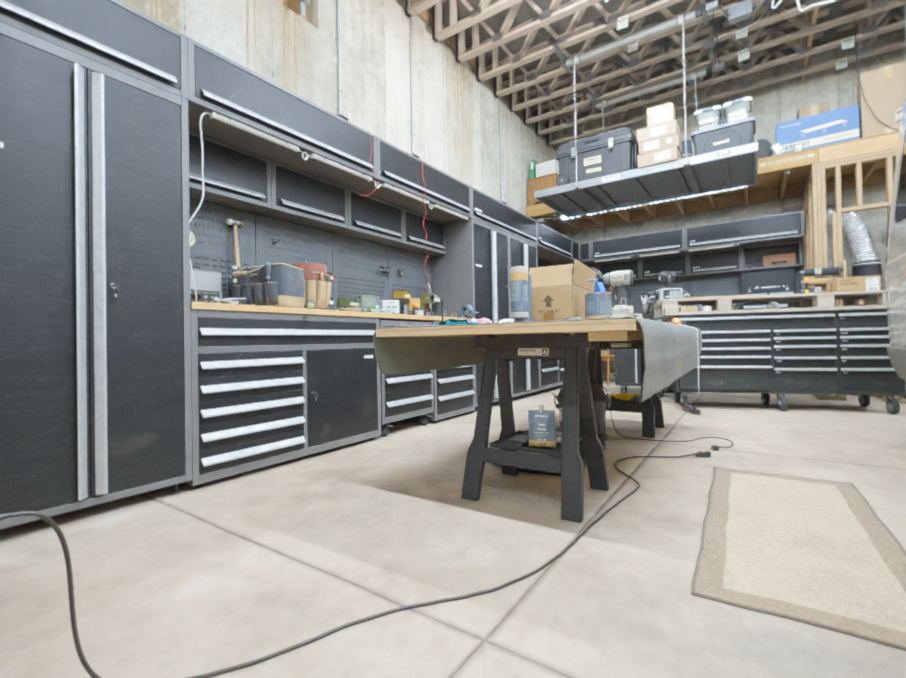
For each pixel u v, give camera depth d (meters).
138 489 1.997
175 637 1.100
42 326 1.739
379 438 3.328
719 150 4.451
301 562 1.465
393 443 3.156
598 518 1.757
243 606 1.225
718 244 6.034
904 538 1.558
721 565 1.387
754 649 1.021
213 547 1.585
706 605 1.191
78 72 1.829
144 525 1.791
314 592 1.287
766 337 4.221
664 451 2.801
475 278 4.464
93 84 1.882
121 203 1.966
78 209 1.817
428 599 1.242
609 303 1.897
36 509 1.714
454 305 4.545
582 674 0.955
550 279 1.993
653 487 2.134
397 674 0.964
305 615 1.179
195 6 2.826
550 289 1.977
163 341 2.095
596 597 1.237
